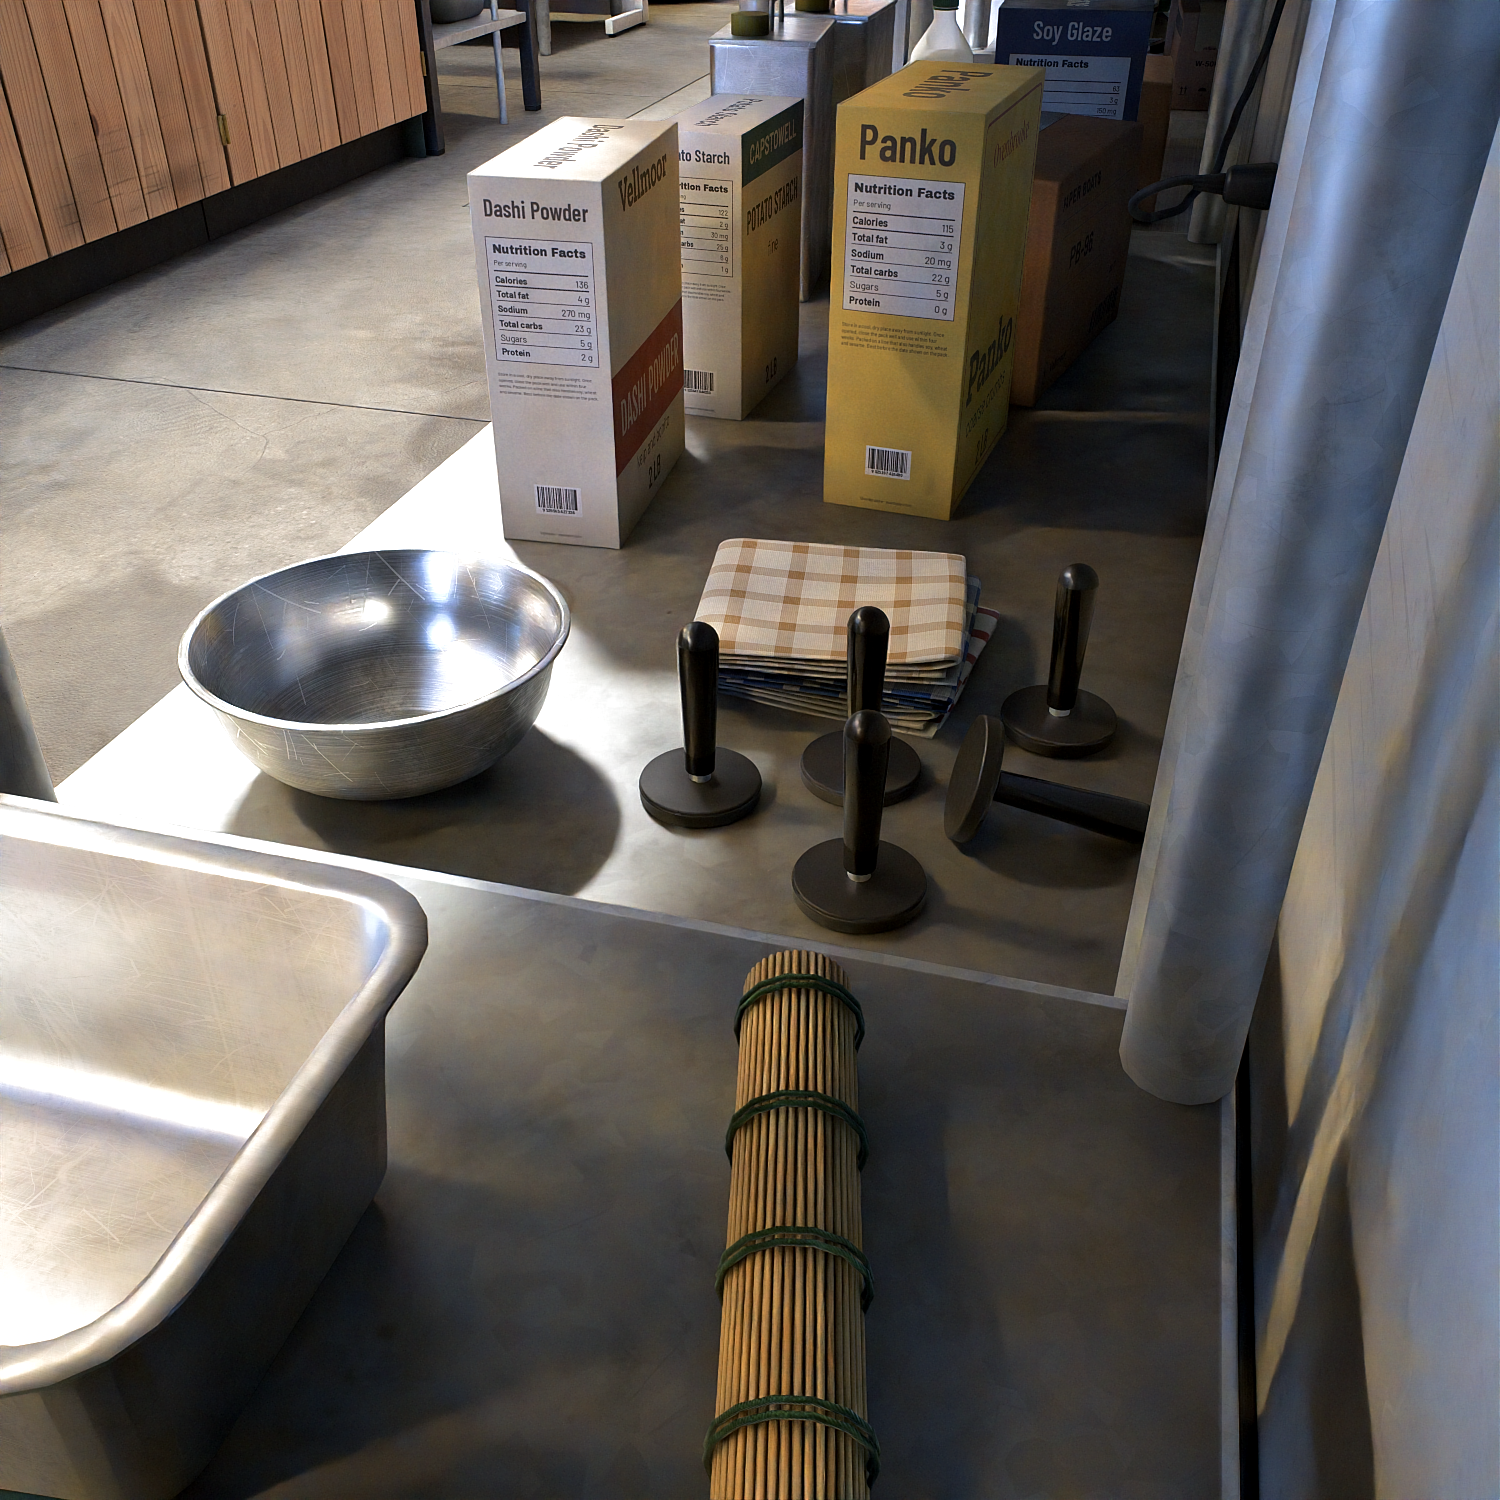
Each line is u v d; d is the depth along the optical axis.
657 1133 0.480
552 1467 0.385
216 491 1.667
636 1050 0.512
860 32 1.560
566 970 0.547
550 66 4.229
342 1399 0.401
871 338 1.025
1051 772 0.801
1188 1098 0.490
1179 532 1.062
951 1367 0.410
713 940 0.561
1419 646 0.531
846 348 1.036
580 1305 0.426
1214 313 1.509
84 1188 0.461
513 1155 0.472
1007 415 1.263
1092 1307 0.426
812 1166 0.419
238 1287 0.367
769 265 1.245
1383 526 0.382
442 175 3.038
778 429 1.234
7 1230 0.448
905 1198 0.458
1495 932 0.387
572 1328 0.420
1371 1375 0.444
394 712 0.849
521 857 0.736
